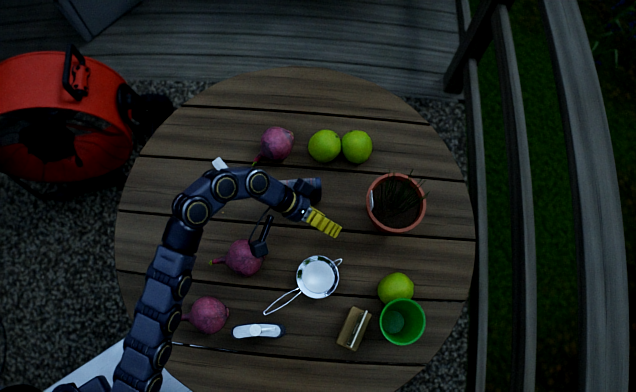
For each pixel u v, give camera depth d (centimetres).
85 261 173.5
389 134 94.6
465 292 85.0
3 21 213.2
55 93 119.7
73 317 166.0
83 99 126.5
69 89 116.3
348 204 89.6
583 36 93.7
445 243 87.9
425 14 217.7
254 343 80.9
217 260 81.1
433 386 163.8
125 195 88.6
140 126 186.9
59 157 145.3
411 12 217.6
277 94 96.7
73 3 179.3
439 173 92.3
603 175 82.4
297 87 97.4
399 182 82.2
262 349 80.6
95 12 194.9
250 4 215.8
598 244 77.8
